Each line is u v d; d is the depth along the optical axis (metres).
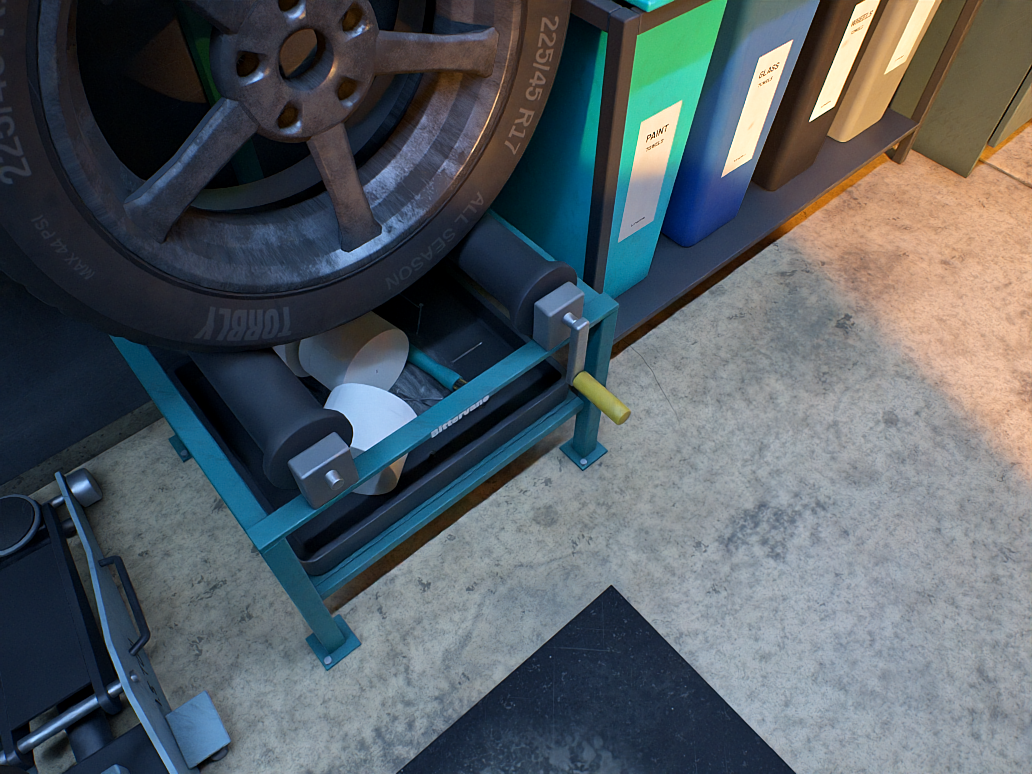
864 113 1.578
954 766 0.993
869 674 1.066
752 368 1.397
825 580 1.151
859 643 1.093
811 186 1.536
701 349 1.424
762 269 1.554
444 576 1.153
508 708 1.034
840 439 1.305
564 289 0.906
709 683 1.059
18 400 1.109
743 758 0.997
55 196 0.563
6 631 0.984
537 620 1.112
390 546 1.017
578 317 0.931
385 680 1.059
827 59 1.278
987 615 1.117
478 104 0.827
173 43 0.939
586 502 1.230
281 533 0.788
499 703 1.037
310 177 0.903
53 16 0.491
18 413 1.123
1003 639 1.096
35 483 1.224
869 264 1.565
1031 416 1.336
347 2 0.665
